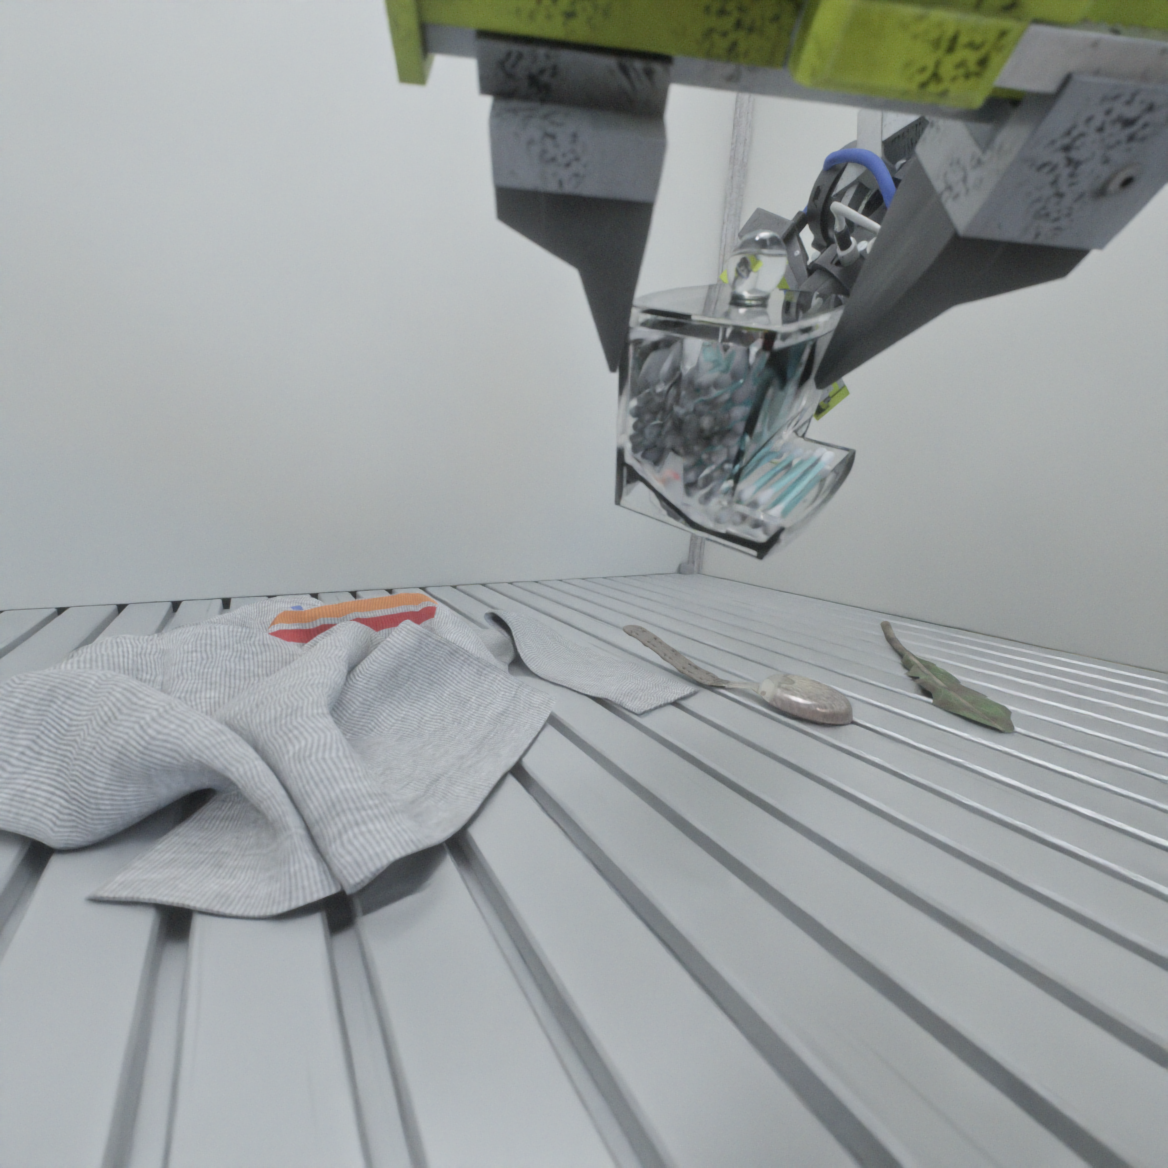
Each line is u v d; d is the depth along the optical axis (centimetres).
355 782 16.8
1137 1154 10.6
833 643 50.2
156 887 15.5
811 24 8.3
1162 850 20.5
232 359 50.0
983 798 23.6
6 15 38.2
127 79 42.2
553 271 66.1
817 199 37.3
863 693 36.3
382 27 50.8
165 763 16.9
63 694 19.2
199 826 18.4
